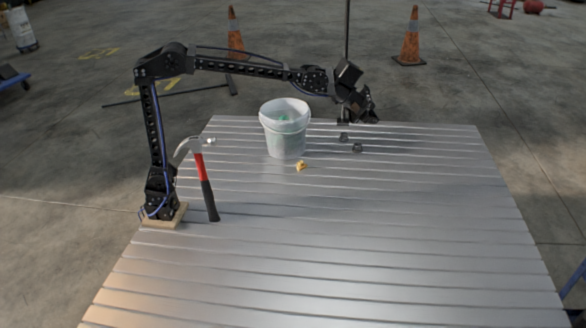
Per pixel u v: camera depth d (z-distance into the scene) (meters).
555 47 4.915
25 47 5.613
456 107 3.352
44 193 2.488
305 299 0.910
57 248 2.044
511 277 0.925
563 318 0.809
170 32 6.025
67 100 3.870
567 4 7.781
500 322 0.820
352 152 1.457
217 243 1.077
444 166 1.353
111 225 2.203
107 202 2.389
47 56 5.434
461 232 1.073
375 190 1.254
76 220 2.246
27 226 2.202
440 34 5.381
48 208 2.349
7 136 3.249
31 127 3.374
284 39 5.317
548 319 0.812
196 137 0.963
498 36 5.318
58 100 3.890
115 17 7.508
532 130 2.972
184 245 1.073
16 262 1.948
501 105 3.370
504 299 0.872
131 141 3.047
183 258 1.032
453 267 0.968
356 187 1.272
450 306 0.879
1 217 2.277
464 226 1.093
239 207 1.207
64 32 6.769
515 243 1.025
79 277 1.867
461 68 4.185
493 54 4.608
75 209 2.336
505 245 1.019
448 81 3.865
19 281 1.834
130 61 4.853
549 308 0.841
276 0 7.901
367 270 0.977
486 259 0.982
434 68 4.192
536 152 2.696
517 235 1.048
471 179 1.282
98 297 0.920
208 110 3.466
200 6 7.785
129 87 4.062
